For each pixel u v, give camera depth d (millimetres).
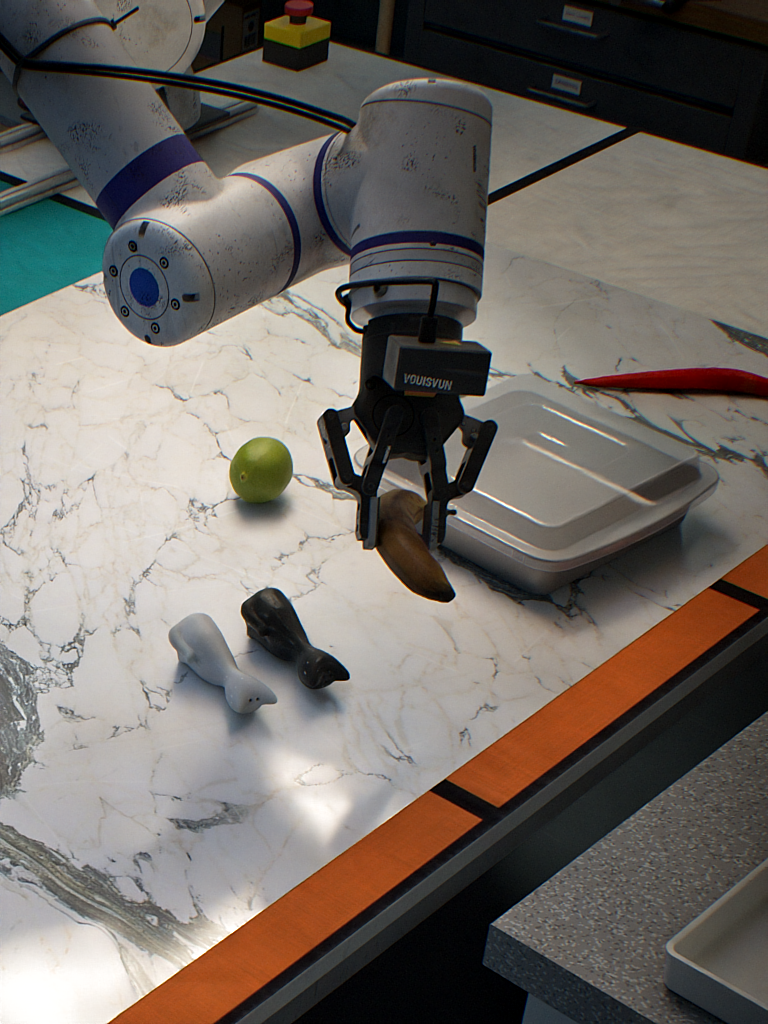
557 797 1583
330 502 1862
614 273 2238
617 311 2161
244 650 1677
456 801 1517
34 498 1879
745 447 1925
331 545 1803
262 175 1502
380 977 2294
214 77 2756
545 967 1355
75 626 1711
